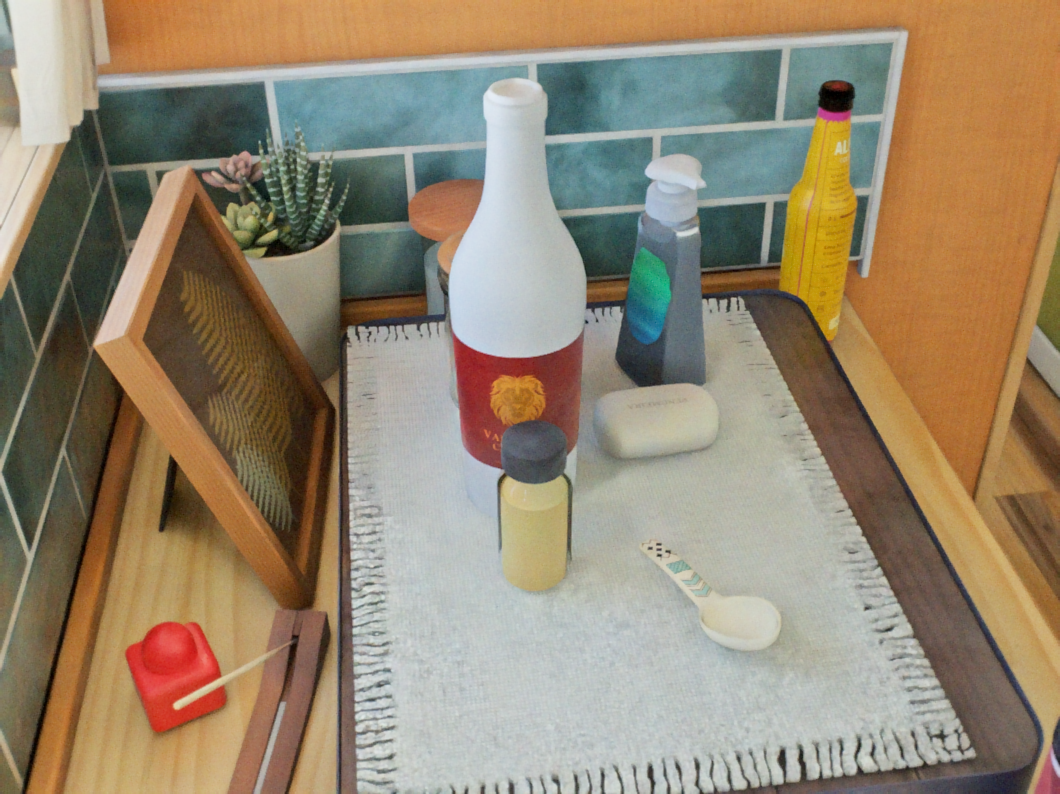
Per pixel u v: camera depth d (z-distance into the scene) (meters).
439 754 0.667
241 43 0.979
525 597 0.761
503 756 0.666
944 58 1.058
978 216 1.156
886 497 0.833
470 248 0.718
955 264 1.184
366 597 0.761
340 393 0.931
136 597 0.847
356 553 0.793
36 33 0.792
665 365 0.904
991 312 1.223
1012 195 1.147
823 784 0.652
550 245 0.711
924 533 0.804
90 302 0.933
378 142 1.029
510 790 0.652
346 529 0.816
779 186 1.099
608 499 0.833
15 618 0.714
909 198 1.135
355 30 0.984
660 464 0.861
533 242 0.705
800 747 0.671
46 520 0.784
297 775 0.729
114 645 0.813
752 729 0.677
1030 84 1.083
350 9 0.974
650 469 0.857
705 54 1.019
